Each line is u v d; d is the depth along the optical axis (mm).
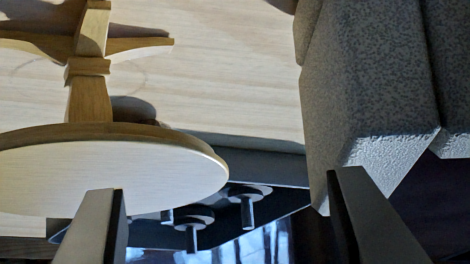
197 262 3929
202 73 477
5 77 473
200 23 425
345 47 315
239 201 636
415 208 3259
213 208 699
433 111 304
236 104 519
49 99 502
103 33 412
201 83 489
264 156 586
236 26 429
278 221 3353
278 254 3847
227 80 487
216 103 516
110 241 201
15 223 733
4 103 504
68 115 405
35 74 471
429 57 314
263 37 441
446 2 318
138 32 431
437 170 2858
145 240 726
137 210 444
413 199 3151
